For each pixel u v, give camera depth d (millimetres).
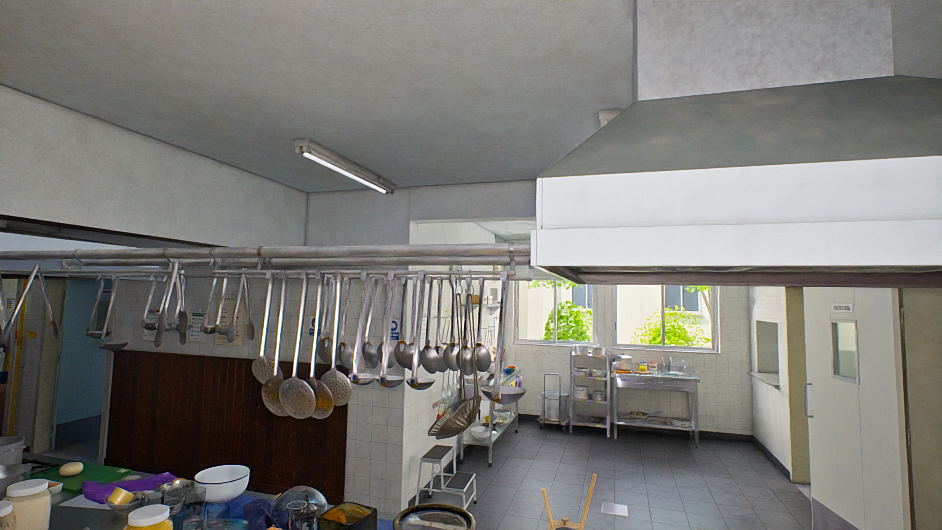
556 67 1998
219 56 1966
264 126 2773
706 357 6704
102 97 2407
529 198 3862
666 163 949
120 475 2445
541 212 990
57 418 5516
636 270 1582
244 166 3649
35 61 2043
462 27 1719
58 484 2252
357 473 4130
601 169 978
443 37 1787
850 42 1157
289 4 1605
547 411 6868
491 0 1560
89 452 5466
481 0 1561
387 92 2277
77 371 5729
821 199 841
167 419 4789
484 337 6516
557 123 2628
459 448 5465
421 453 4407
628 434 6690
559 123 2627
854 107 1012
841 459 3523
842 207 831
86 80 2217
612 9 1594
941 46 1776
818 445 3804
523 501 4386
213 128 2824
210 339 4730
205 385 4683
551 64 1974
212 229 3463
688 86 1260
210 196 3448
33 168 2402
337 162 3335
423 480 4449
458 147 3081
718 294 6741
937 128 873
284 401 1518
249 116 2622
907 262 783
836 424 3584
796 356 5080
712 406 6629
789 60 1194
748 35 1227
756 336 6280
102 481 2357
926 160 800
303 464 4282
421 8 1611
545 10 1608
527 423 7171
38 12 1682
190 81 2204
